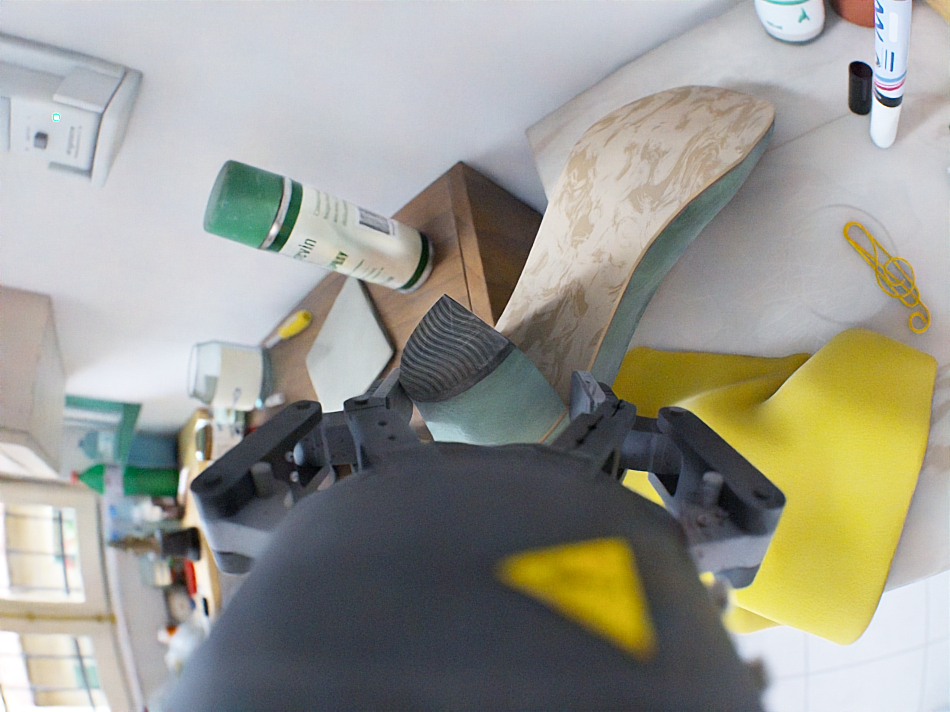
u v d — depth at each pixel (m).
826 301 0.155
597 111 0.256
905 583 0.104
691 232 0.165
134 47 0.153
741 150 0.145
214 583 0.708
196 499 0.077
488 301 0.272
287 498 0.092
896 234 0.129
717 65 0.197
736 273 0.188
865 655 0.489
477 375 0.142
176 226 0.318
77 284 0.337
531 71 0.252
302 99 0.239
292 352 0.467
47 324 0.335
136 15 0.134
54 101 0.128
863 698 0.448
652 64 0.229
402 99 0.260
